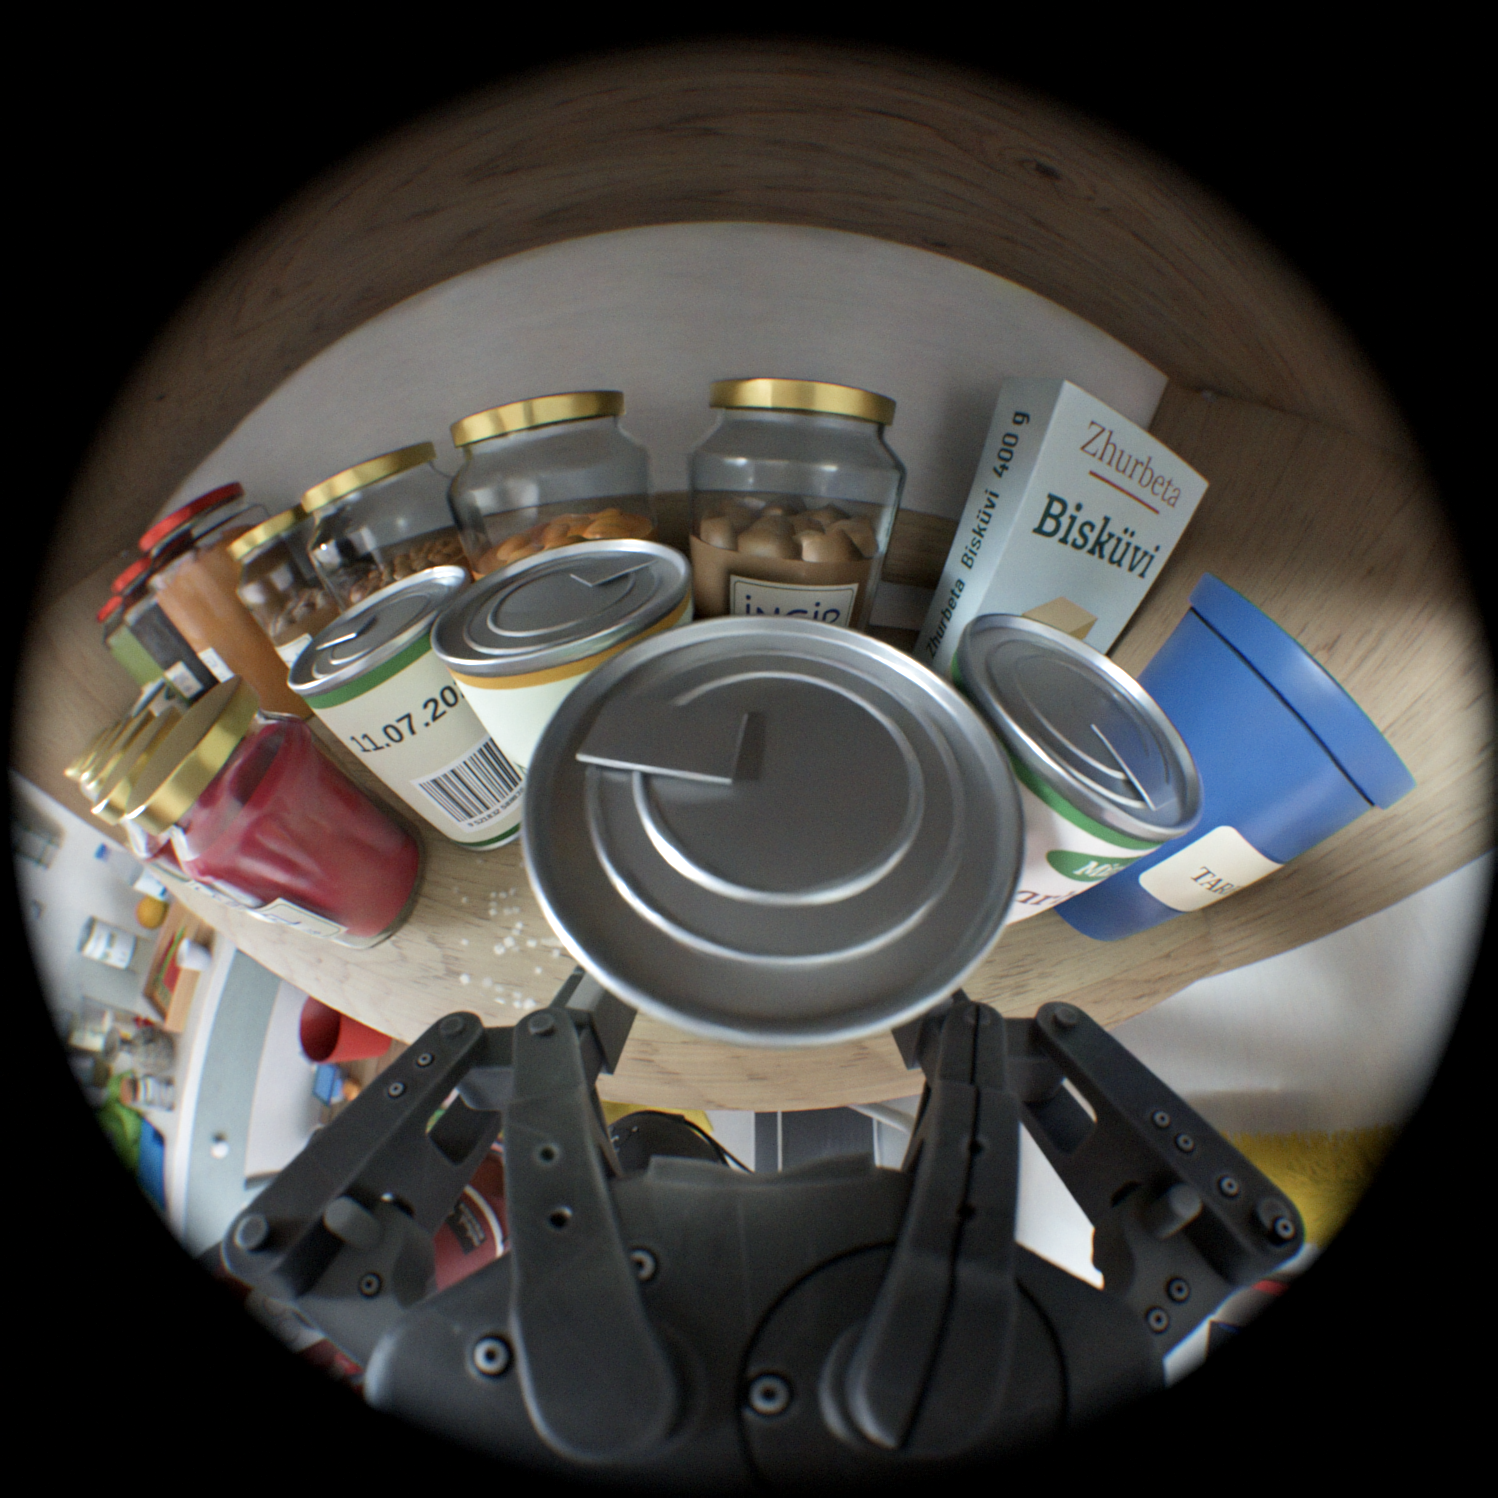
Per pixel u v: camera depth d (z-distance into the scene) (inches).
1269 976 4.24
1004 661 3.05
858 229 2.58
